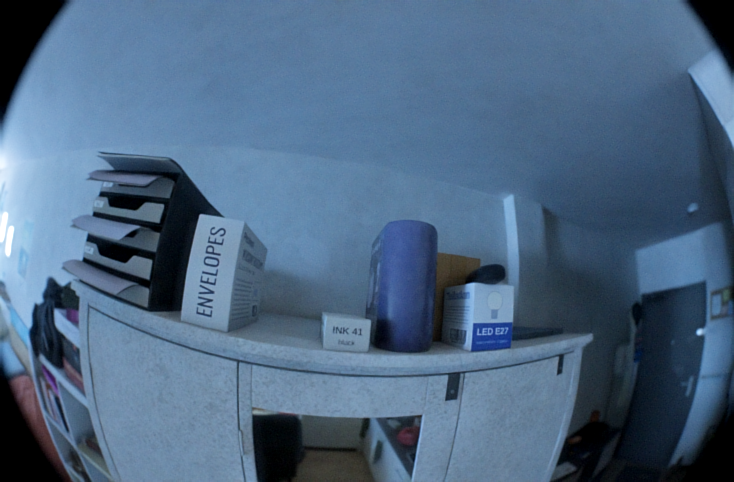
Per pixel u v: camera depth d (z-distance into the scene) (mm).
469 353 379
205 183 882
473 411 375
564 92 486
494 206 1206
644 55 204
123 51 283
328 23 419
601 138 594
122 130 658
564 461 725
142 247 295
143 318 260
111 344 236
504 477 345
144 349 263
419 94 645
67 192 590
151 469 177
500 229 1181
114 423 180
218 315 319
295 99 687
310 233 948
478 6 328
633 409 1132
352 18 406
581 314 1230
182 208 367
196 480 211
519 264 1065
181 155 874
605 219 1208
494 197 1222
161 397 249
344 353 335
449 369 375
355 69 570
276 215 931
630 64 266
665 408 699
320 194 995
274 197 945
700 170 360
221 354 306
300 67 558
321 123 810
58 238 526
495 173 1006
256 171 951
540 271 1095
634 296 1546
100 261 252
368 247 991
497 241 1158
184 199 369
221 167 915
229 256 345
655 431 662
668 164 499
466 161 957
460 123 743
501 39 400
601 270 1397
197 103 642
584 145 667
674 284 1109
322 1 355
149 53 353
